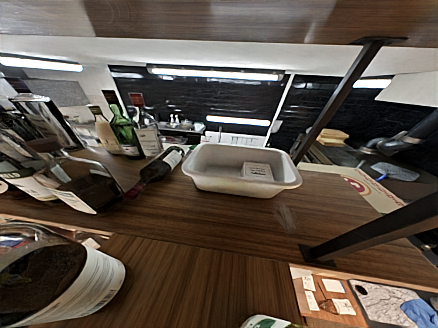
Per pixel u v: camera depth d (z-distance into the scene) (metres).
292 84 2.087
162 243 0.279
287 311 0.204
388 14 0.171
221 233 0.304
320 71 1.115
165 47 0.607
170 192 0.407
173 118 2.985
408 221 0.144
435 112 1.313
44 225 1.037
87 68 2.517
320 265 0.260
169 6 0.183
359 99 2.097
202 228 0.313
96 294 0.150
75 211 0.334
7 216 0.328
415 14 0.168
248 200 0.396
